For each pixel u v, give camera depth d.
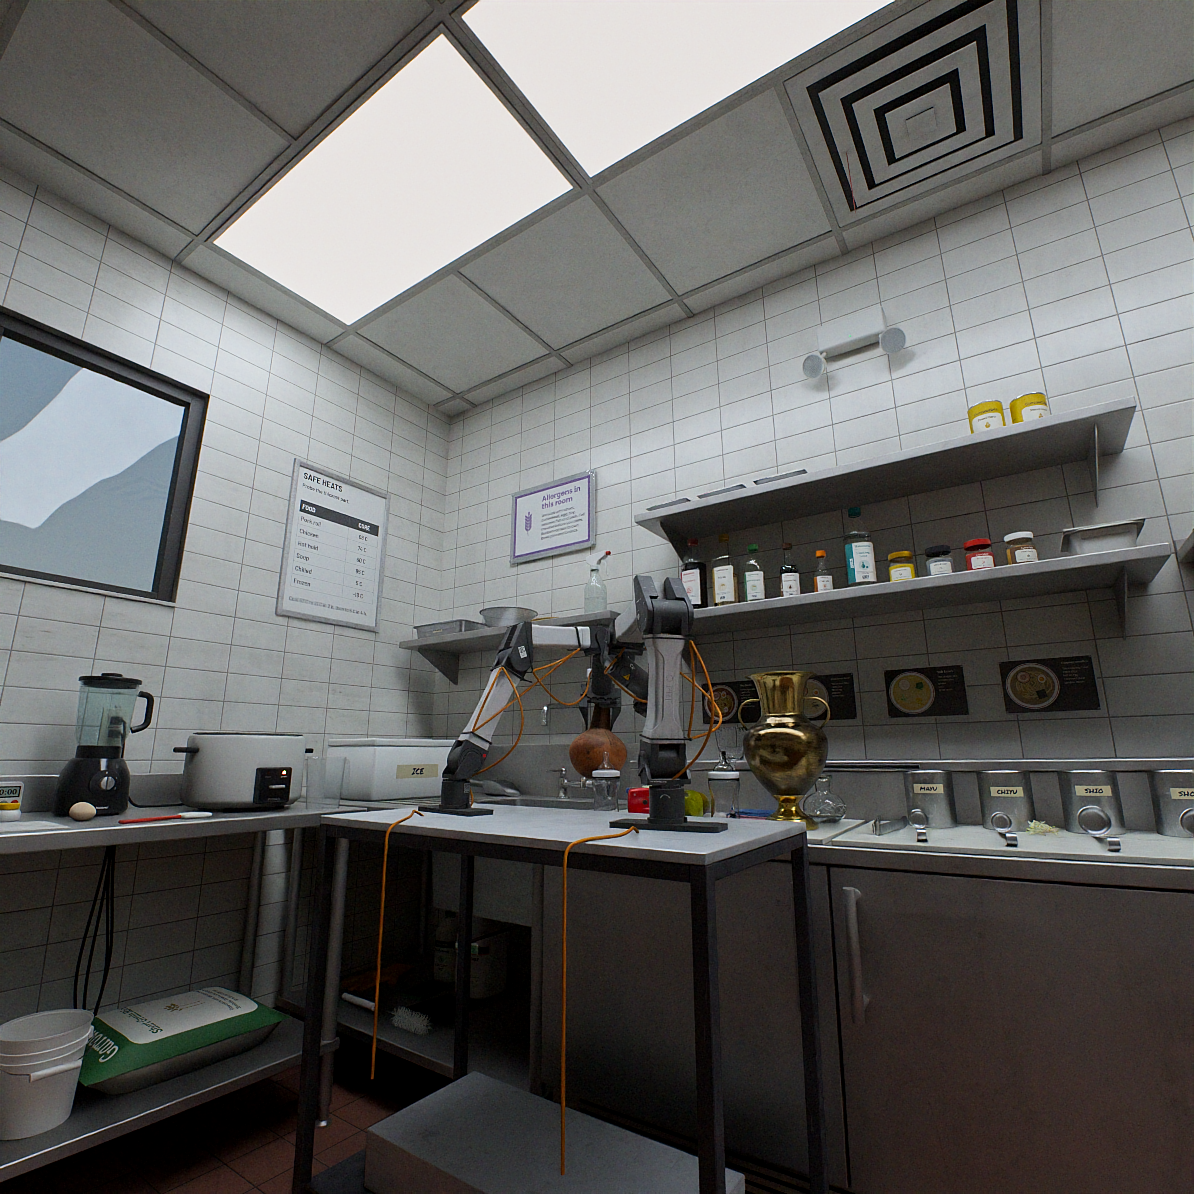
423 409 3.141
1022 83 1.607
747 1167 1.203
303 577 2.474
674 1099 1.263
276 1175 1.490
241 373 2.373
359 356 2.784
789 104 1.679
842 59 1.560
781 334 2.287
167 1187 1.431
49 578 1.826
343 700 2.552
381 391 2.932
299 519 2.493
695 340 2.501
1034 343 1.808
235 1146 1.600
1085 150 1.798
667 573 2.363
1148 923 0.919
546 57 1.559
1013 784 1.283
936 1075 1.028
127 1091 1.435
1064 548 1.585
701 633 2.190
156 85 1.608
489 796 2.449
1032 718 1.640
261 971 2.135
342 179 1.897
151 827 1.442
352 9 1.450
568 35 1.508
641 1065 1.316
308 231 2.090
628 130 1.753
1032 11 1.438
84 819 1.483
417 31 1.495
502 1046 1.771
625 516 2.525
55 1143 1.241
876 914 1.128
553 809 1.464
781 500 1.957
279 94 1.644
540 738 2.548
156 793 1.935
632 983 1.364
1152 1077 0.881
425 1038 1.818
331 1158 1.561
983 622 1.748
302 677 2.419
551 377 2.925
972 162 1.840
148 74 1.579
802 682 1.422
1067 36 1.496
